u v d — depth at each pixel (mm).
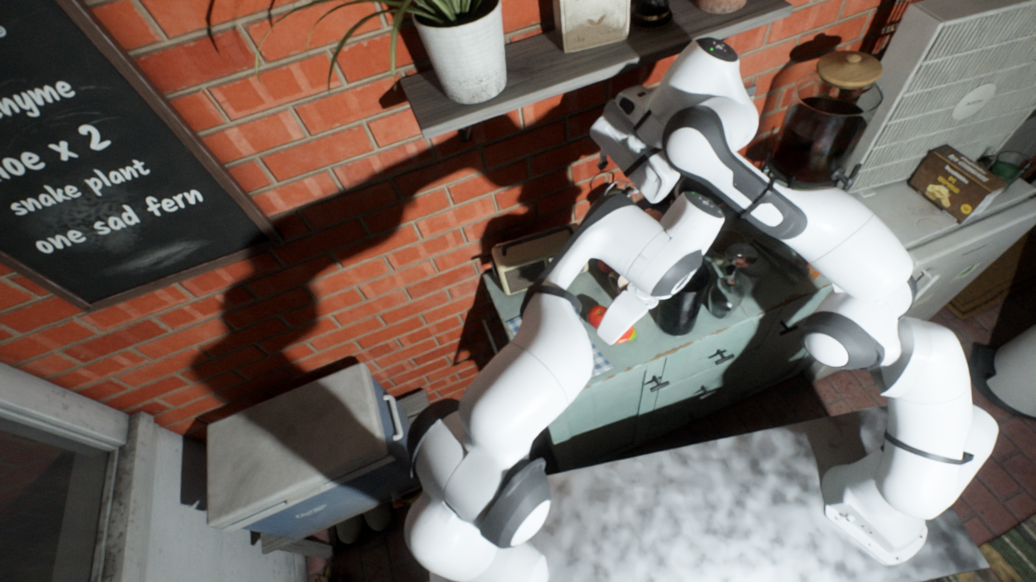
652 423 1656
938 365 694
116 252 897
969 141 1327
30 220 798
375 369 1550
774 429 1228
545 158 1136
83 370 1105
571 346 565
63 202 796
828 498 1106
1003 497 1658
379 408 1349
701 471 1191
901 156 1311
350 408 1291
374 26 784
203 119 795
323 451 1231
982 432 811
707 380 1506
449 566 609
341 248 1117
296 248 1066
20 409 1010
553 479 1221
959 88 1148
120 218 851
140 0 653
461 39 689
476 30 685
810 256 722
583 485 1204
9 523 937
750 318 1195
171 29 689
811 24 1126
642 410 1492
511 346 573
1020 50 1097
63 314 975
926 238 1305
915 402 738
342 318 1301
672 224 674
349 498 1377
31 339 992
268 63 770
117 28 666
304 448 1242
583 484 1206
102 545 1082
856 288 700
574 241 662
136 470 1190
